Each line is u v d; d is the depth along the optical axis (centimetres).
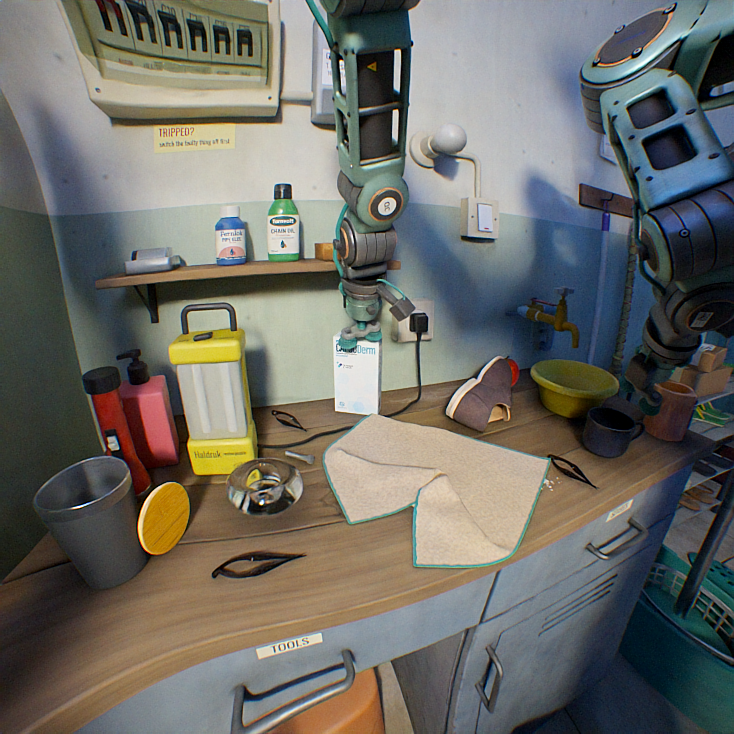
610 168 87.5
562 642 57.5
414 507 42.8
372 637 34.1
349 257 47.2
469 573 33.7
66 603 27.3
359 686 62.1
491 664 48.4
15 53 43.1
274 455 54.9
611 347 107.9
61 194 48.2
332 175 64.1
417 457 55.0
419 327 71.6
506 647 48.3
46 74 44.2
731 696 70.7
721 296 26.6
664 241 25.3
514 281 85.0
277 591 30.5
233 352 44.2
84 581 29.0
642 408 42.0
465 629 41.0
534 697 60.9
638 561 59.2
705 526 127.7
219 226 52.1
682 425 52.7
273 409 70.4
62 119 45.8
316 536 38.7
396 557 35.8
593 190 85.3
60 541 25.4
